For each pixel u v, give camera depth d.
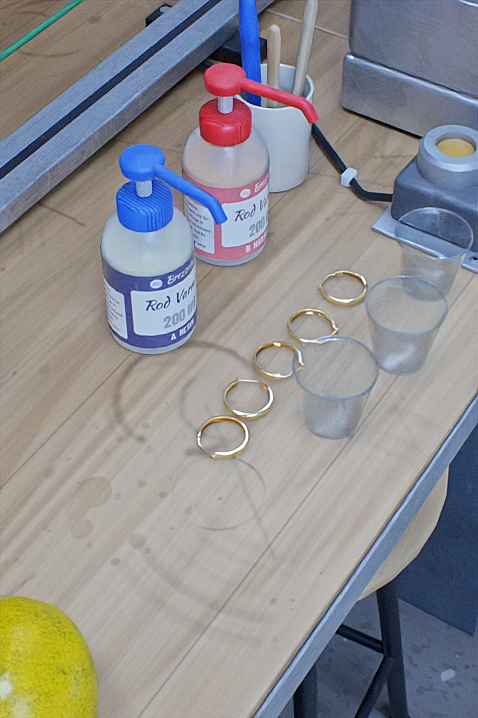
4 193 0.813
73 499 0.688
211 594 0.646
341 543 0.668
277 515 0.680
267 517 0.680
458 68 0.845
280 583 0.651
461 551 1.541
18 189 0.815
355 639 1.418
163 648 0.625
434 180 0.807
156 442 0.715
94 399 0.737
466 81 0.848
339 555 0.663
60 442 0.715
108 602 0.643
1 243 0.830
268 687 0.612
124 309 0.735
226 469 0.702
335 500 0.687
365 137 0.909
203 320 0.782
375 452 0.710
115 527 0.675
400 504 0.694
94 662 0.619
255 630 0.632
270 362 0.757
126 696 0.607
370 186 0.871
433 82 0.866
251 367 0.755
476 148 0.811
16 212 0.817
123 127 0.888
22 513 0.681
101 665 0.618
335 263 0.817
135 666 0.618
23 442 0.715
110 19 1.016
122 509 0.683
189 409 0.732
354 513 0.681
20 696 0.532
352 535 0.672
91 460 0.706
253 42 0.813
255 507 0.684
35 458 0.707
